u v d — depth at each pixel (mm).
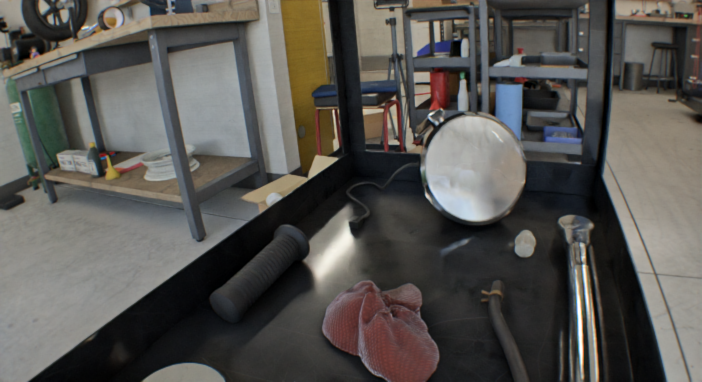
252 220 466
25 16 1681
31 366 875
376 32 5813
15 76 1778
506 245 449
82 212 1971
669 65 4128
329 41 5654
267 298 399
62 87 2617
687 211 1339
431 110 2229
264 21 1661
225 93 1907
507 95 1600
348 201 617
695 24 3401
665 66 3966
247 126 1790
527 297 356
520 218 508
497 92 1638
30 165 2354
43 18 1760
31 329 1028
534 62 2107
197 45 1765
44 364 887
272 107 1814
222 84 1894
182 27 1345
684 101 2805
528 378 257
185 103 2057
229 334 349
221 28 1529
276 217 511
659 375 194
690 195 1464
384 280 413
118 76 2245
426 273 417
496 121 495
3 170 2378
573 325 276
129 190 1653
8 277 1335
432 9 1925
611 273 368
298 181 1772
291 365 309
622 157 2001
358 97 660
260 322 364
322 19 2174
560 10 2014
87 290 1241
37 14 1726
